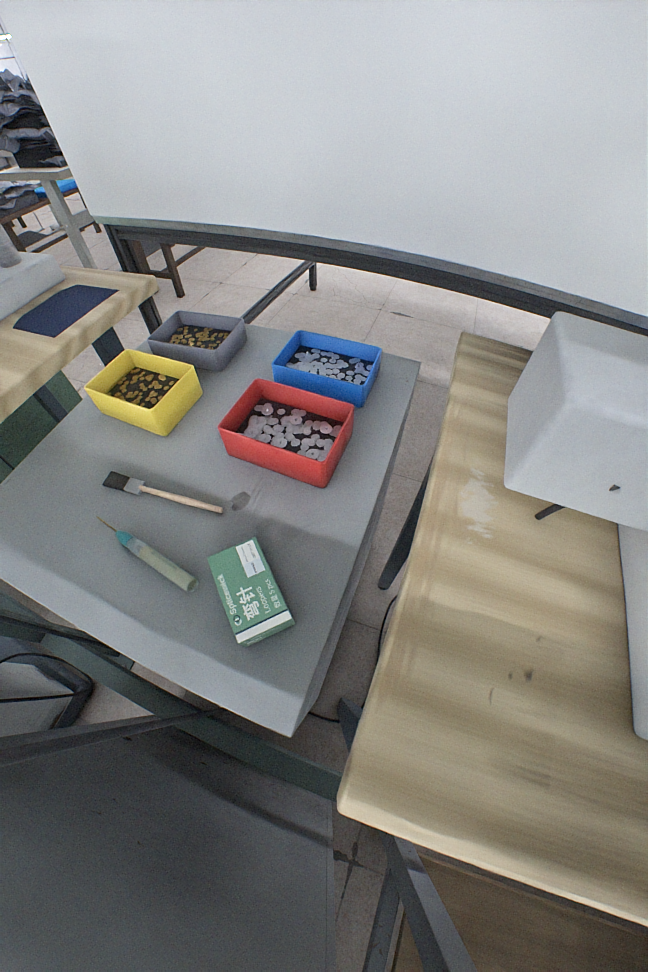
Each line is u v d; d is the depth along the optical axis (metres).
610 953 0.428
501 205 0.453
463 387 0.394
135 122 0.526
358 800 0.182
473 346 0.443
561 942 0.439
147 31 0.413
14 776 0.318
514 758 0.193
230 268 2.267
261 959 0.234
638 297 0.466
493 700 0.214
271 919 0.282
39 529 0.342
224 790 0.532
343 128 0.445
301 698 0.264
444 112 0.391
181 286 1.988
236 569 0.298
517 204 0.443
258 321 1.853
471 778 0.188
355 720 0.349
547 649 0.233
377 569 1.076
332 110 0.431
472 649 0.234
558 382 0.194
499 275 0.538
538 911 0.462
